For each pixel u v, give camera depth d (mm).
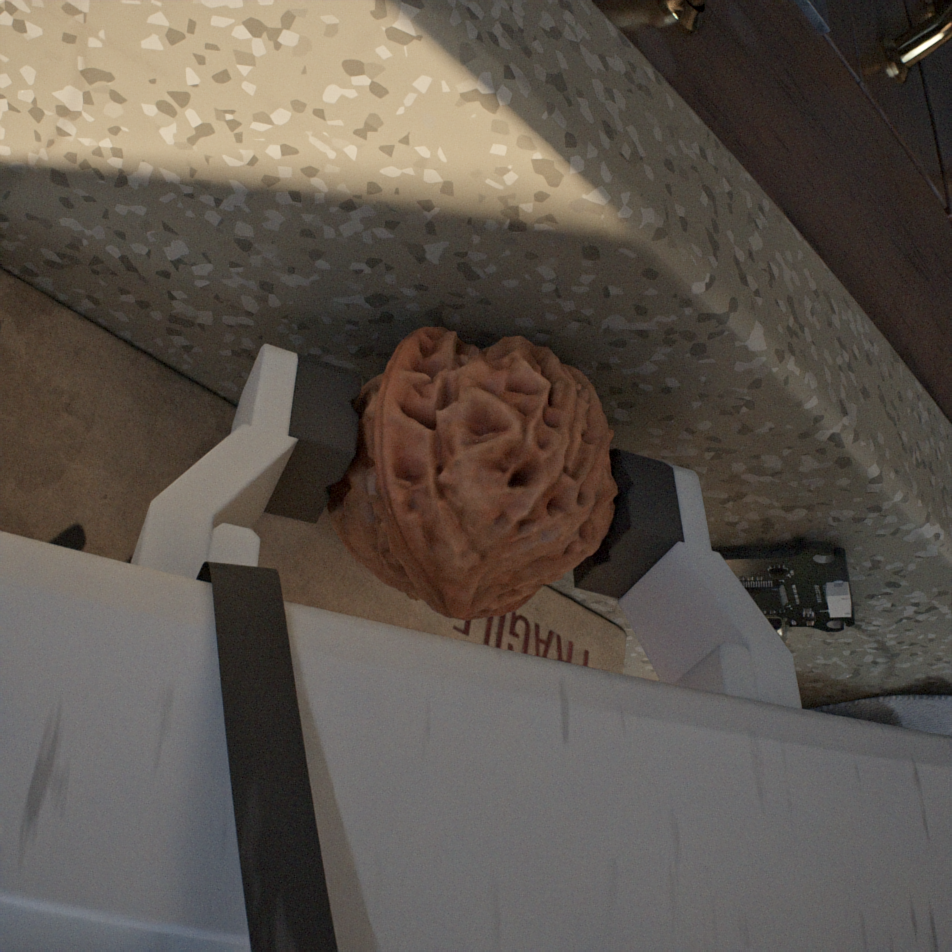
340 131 131
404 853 106
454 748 115
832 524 194
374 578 199
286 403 146
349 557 196
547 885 110
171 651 108
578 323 157
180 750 102
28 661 100
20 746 95
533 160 131
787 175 255
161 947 92
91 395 169
